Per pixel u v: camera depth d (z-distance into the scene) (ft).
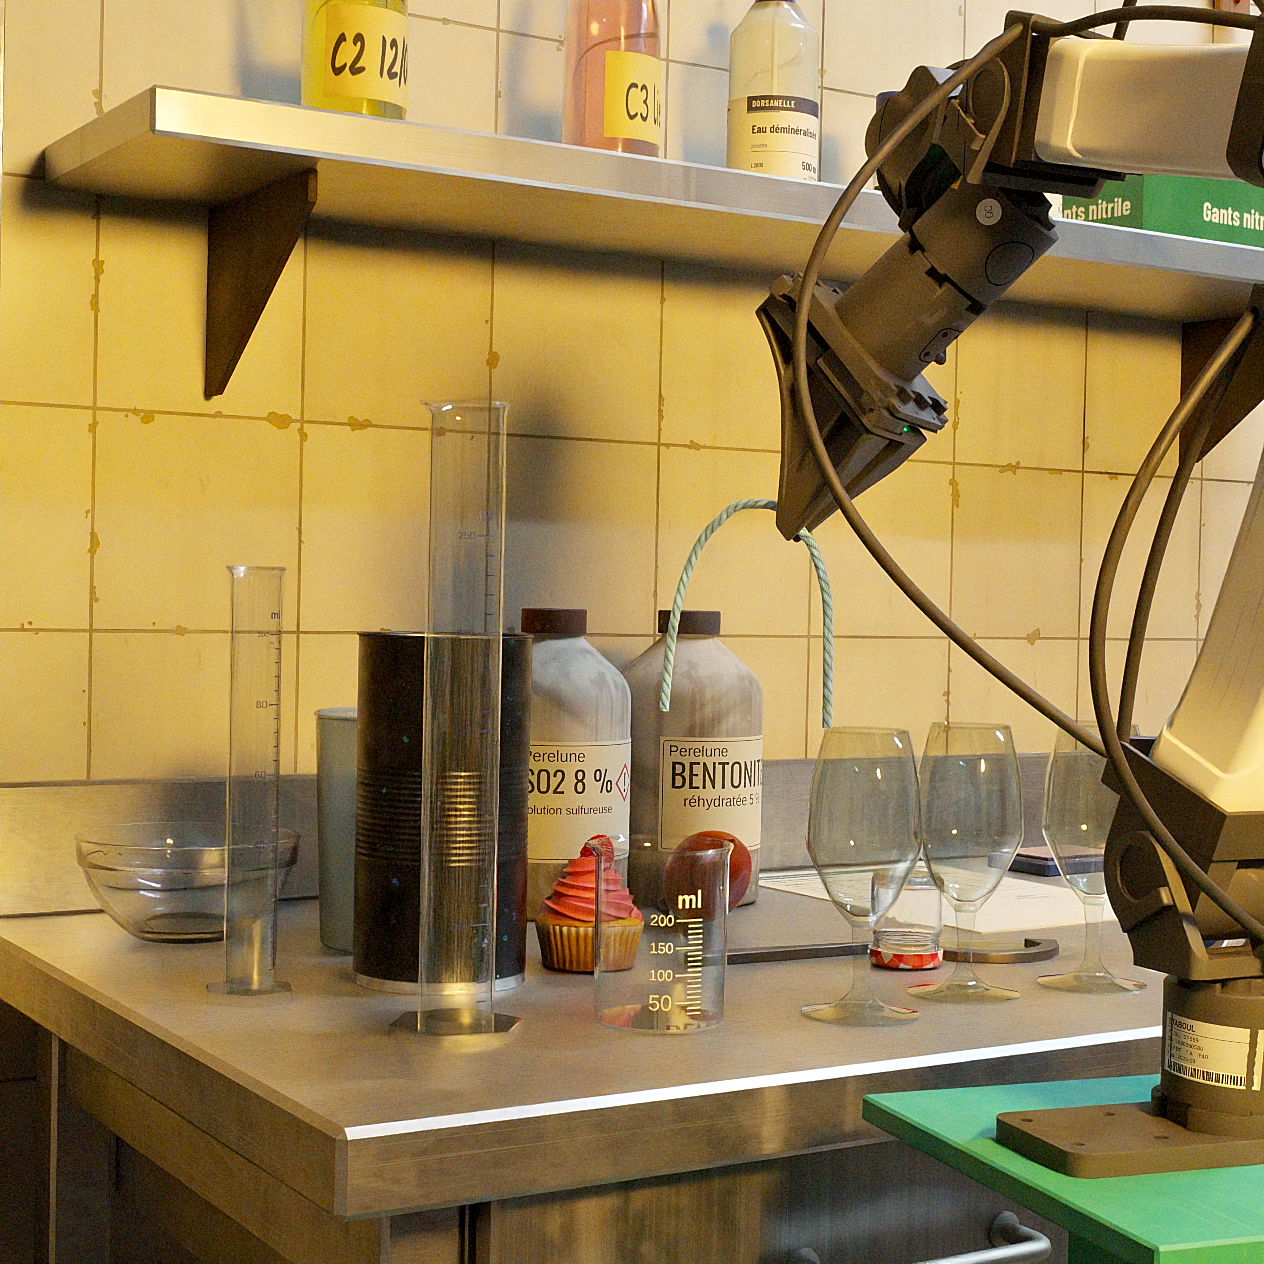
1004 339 6.196
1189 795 2.892
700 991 3.583
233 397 4.961
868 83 5.909
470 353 5.283
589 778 4.751
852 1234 3.458
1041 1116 2.959
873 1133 3.391
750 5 5.693
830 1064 3.381
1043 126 3.213
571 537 5.450
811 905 5.089
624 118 4.882
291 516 5.045
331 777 5.021
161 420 4.871
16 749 4.718
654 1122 3.171
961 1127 3.020
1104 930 4.803
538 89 5.362
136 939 4.400
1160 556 2.911
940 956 4.258
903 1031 3.648
